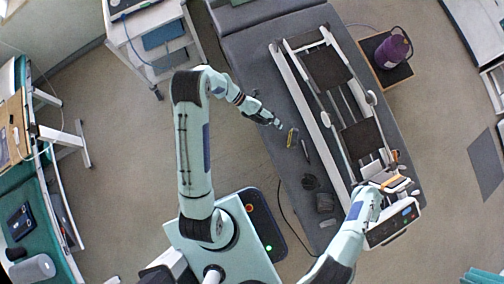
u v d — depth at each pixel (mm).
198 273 913
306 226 1181
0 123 942
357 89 1255
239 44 1322
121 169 1763
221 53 1964
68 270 1032
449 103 2008
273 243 1490
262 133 1255
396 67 1767
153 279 643
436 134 1947
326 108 1284
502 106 1952
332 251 603
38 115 1781
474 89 2061
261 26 1348
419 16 2159
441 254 1757
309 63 1206
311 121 1214
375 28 2073
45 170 1491
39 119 1776
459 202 1849
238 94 1064
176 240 933
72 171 1725
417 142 1923
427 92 2010
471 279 1411
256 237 961
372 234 1056
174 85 660
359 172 1237
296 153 1238
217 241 824
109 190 1726
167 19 1157
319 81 1174
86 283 1546
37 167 1178
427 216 1816
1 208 1020
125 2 1091
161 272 715
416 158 1899
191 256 925
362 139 1133
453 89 2038
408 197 1154
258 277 924
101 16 1658
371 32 2077
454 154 1925
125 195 1730
